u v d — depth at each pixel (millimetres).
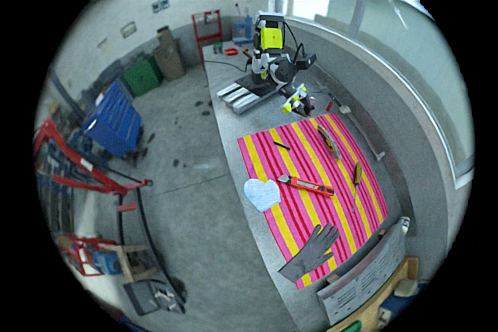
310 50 694
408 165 286
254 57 468
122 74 1557
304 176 419
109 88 785
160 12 1049
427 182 161
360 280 144
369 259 193
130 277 295
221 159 1421
